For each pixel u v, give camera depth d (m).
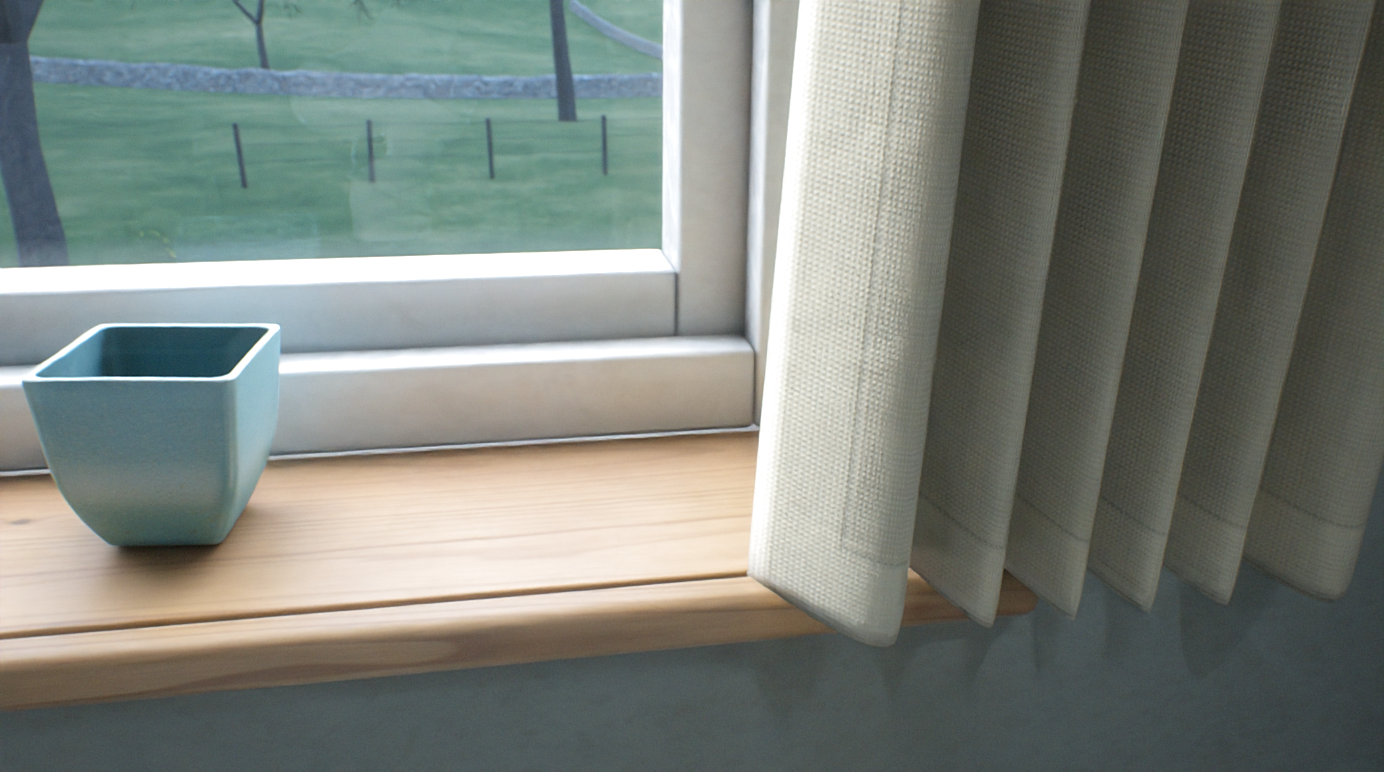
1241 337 0.484
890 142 0.412
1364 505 0.500
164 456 0.523
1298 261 0.455
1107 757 0.624
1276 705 0.636
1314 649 0.629
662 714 0.560
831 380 0.459
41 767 0.506
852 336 0.446
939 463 0.503
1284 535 0.527
